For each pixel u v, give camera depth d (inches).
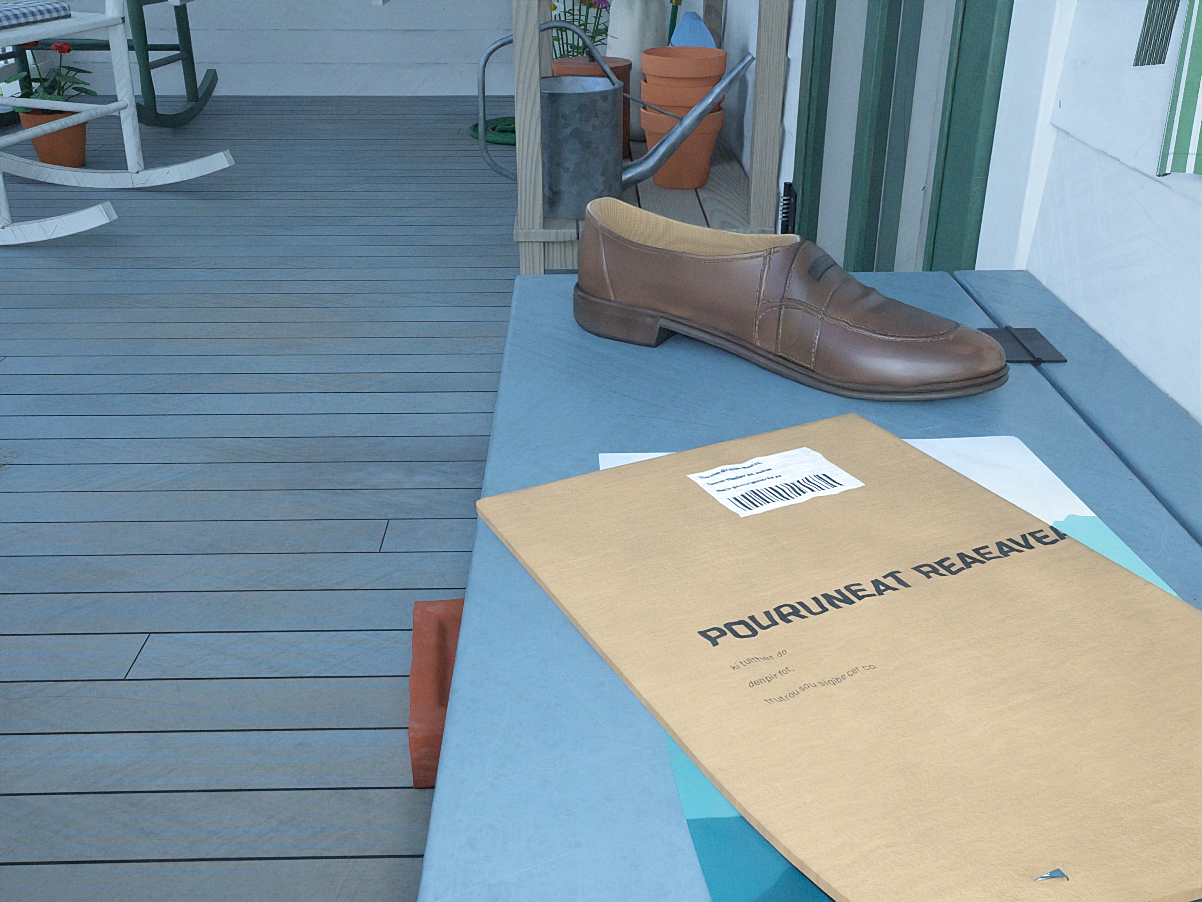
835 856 14.64
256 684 48.16
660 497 23.52
